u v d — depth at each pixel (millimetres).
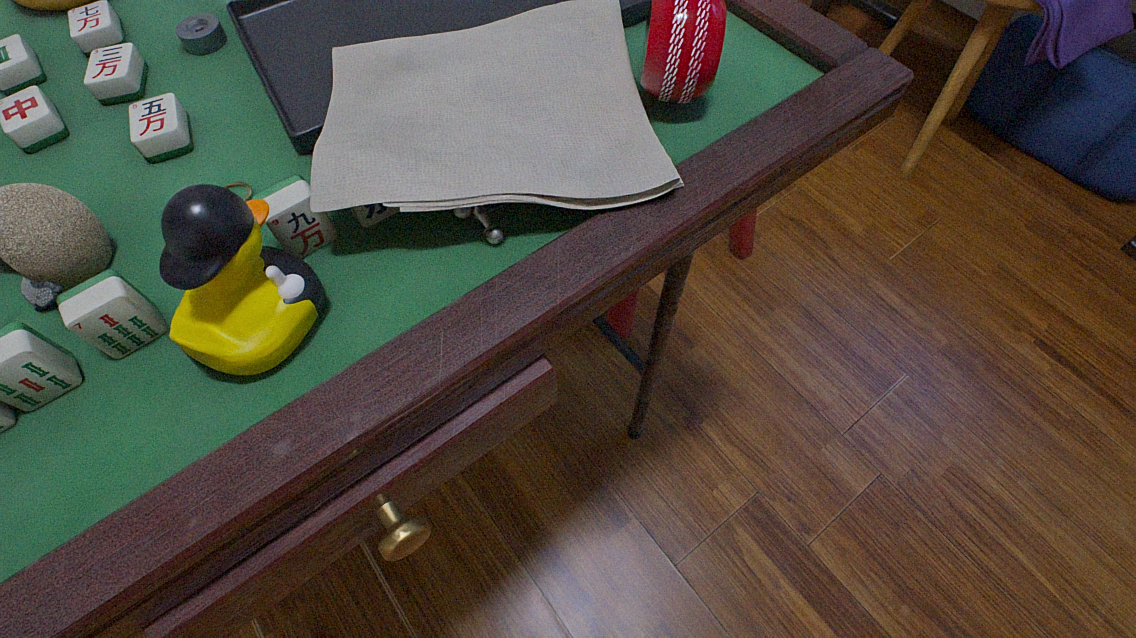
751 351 1145
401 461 306
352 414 276
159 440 282
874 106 392
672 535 973
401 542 298
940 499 997
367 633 901
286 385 296
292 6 457
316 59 422
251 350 280
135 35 448
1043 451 1037
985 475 1017
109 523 250
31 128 372
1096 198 1340
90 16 427
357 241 343
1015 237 1283
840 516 985
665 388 1107
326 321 315
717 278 1233
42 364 274
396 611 917
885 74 398
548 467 1033
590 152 356
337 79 400
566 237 328
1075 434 1053
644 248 324
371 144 325
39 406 289
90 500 267
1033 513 983
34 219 290
